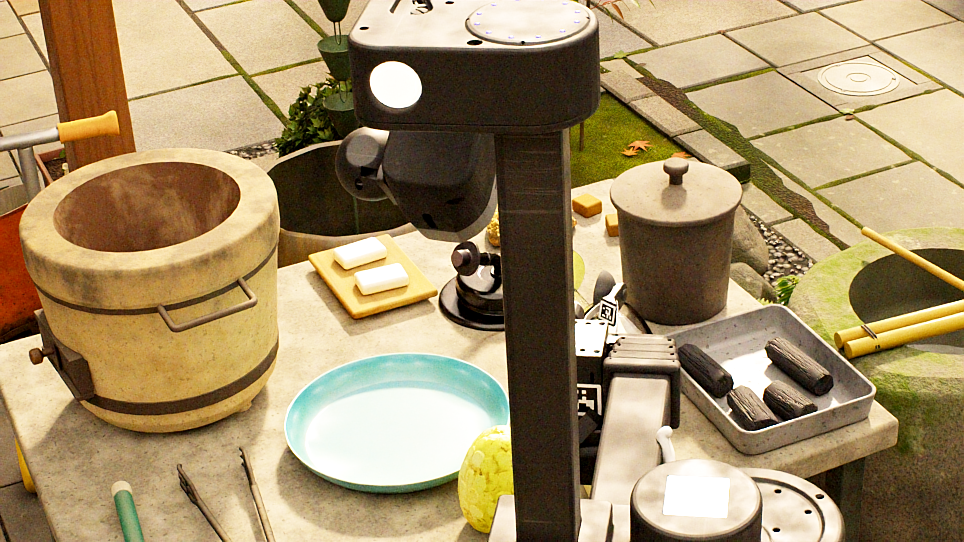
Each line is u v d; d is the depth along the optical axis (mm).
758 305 2023
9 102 4343
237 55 4514
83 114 2793
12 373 1983
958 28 4421
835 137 3909
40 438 1866
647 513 1060
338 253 2120
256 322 1824
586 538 1080
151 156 1924
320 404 1876
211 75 4411
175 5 4865
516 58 887
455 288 2081
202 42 4610
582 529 1088
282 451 1823
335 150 3104
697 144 3813
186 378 1792
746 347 1940
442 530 1695
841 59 4282
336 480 1729
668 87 4182
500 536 1086
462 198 1057
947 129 3917
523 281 974
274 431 1856
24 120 4240
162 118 4198
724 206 1929
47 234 1778
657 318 1994
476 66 893
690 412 1844
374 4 950
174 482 1785
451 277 2118
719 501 1066
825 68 4239
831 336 2174
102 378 1798
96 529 1722
